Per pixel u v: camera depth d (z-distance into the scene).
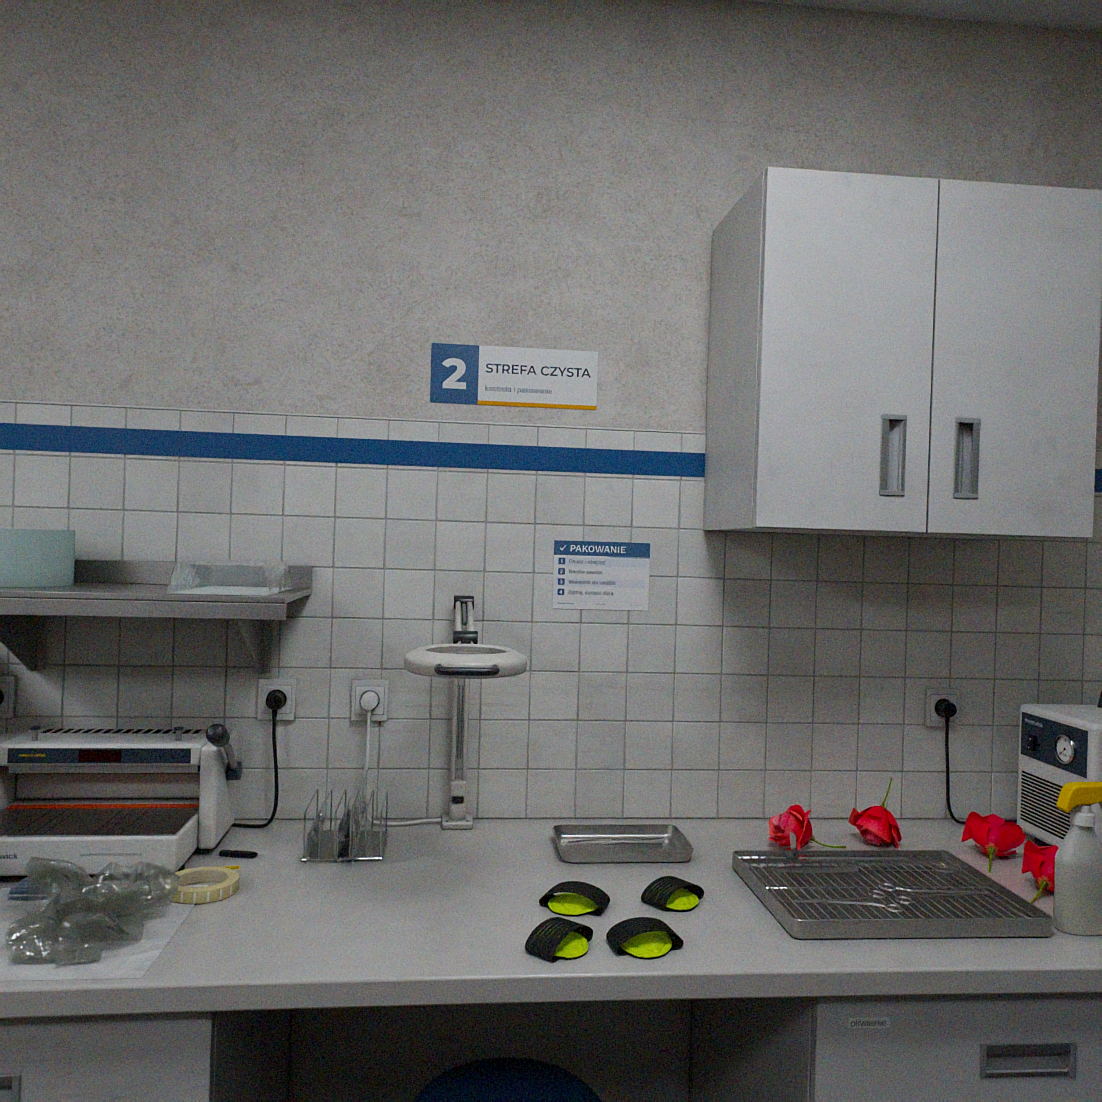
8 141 1.759
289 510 1.812
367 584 1.829
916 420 1.604
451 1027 1.831
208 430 1.794
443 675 1.309
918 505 1.605
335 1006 1.167
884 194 1.594
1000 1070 1.299
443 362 1.849
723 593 1.909
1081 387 1.636
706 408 1.909
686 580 1.899
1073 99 1.991
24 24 1.761
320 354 1.824
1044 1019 1.302
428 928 1.327
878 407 1.596
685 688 1.900
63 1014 1.132
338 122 1.825
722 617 1.908
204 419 1.793
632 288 1.891
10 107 1.759
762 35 1.916
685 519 1.898
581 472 1.873
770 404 1.575
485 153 1.856
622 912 1.406
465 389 1.854
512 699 1.862
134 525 1.781
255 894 1.435
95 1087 1.165
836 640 1.935
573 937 1.289
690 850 1.631
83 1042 1.163
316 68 1.819
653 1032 1.876
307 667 1.819
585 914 1.394
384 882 1.500
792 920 1.332
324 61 1.821
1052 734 1.750
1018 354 1.623
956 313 1.610
